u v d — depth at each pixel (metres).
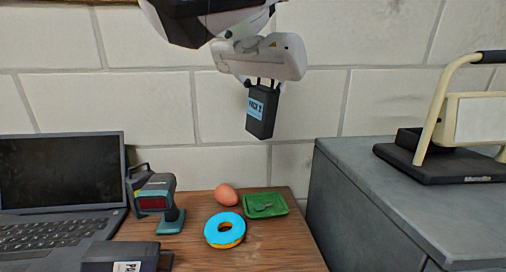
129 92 0.548
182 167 0.639
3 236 0.466
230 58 0.407
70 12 0.477
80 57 0.511
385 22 0.534
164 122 0.584
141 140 0.598
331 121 0.622
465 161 0.399
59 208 0.531
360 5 0.515
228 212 0.503
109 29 0.494
